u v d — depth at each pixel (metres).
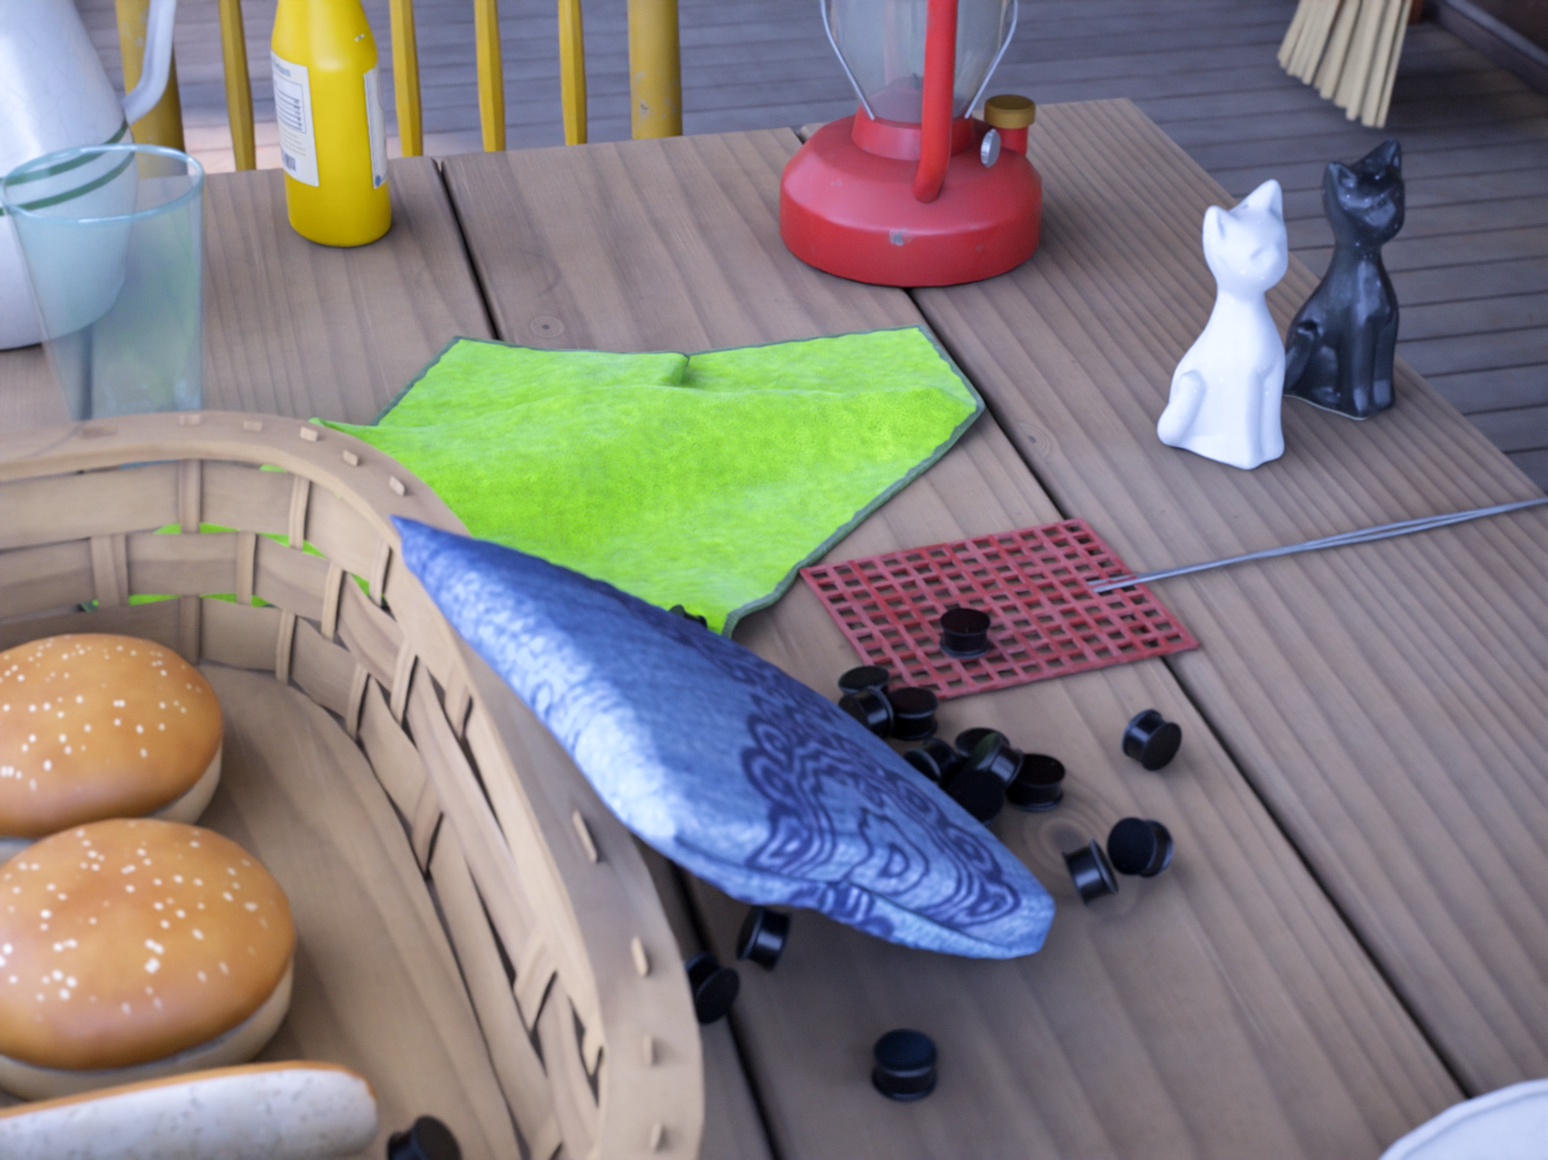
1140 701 0.834
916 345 1.067
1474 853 0.762
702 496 0.946
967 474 0.971
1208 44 3.658
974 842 0.703
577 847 0.626
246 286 1.119
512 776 0.659
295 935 0.716
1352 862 0.757
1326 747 0.810
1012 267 1.136
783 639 0.865
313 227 1.155
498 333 1.088
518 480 0.926
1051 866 0.755
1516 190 3.171
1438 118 3.396
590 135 3.311
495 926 0.727
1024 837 0.767
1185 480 0.968
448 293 1.115
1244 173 3.213
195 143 3.272
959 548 0.921
